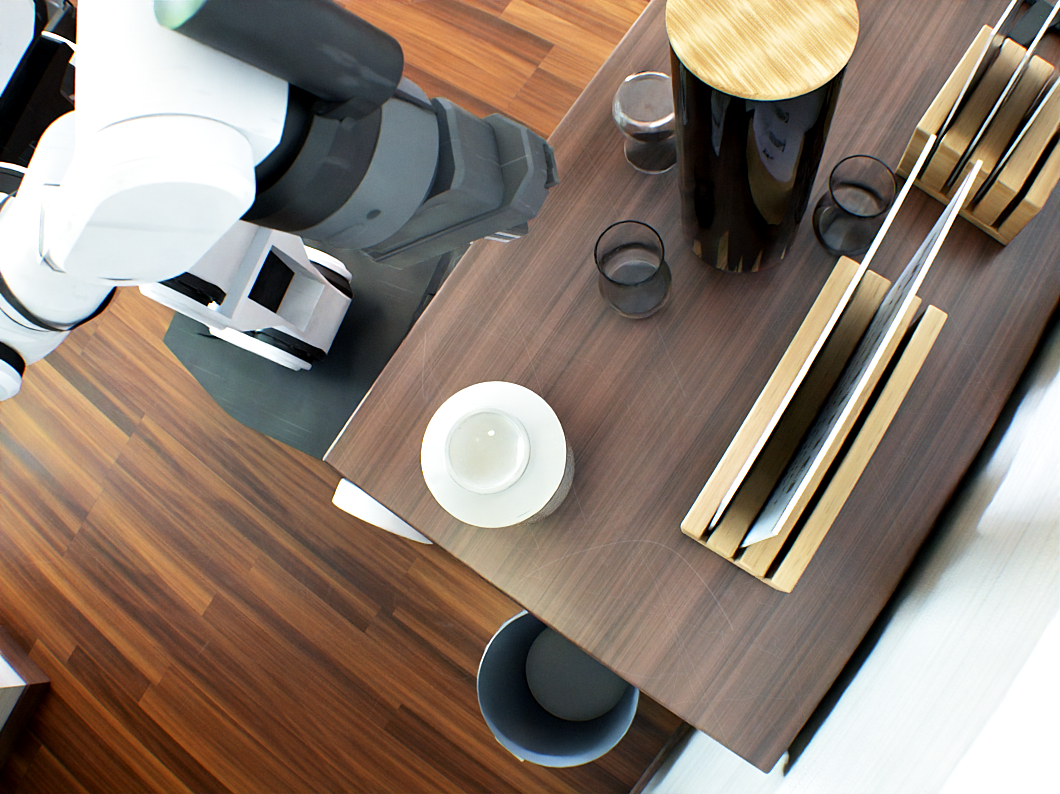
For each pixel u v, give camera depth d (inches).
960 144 24.13
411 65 72.62
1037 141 23.70
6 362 17.37
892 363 24.91
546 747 53.94
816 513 23.07
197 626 66.81
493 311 29.34
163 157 10.37
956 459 25.73
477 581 63.48
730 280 28.08
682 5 17.49
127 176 10.34
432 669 62.86
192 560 67.91
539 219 29.65
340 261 62.81
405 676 63.12
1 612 70.58
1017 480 21.46
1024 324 26.03
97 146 10.41
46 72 27.03
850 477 23.07
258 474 68.17
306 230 14.44
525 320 29.08
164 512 69.14
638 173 29.32
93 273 12.89
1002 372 25.91
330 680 64.07
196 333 64.00
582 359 28.49
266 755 63.86
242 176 11.27
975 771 13.22
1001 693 14.30
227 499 68.28
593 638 26.79
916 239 27.19
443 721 62.00
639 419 27.79
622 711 55.79
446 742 61.67
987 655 16.15
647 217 28.98
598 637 26.77
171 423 70.49
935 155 25.06
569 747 54.21
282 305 53.70
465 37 72.19
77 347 73.80
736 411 27.28
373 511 57.66
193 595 67.35
